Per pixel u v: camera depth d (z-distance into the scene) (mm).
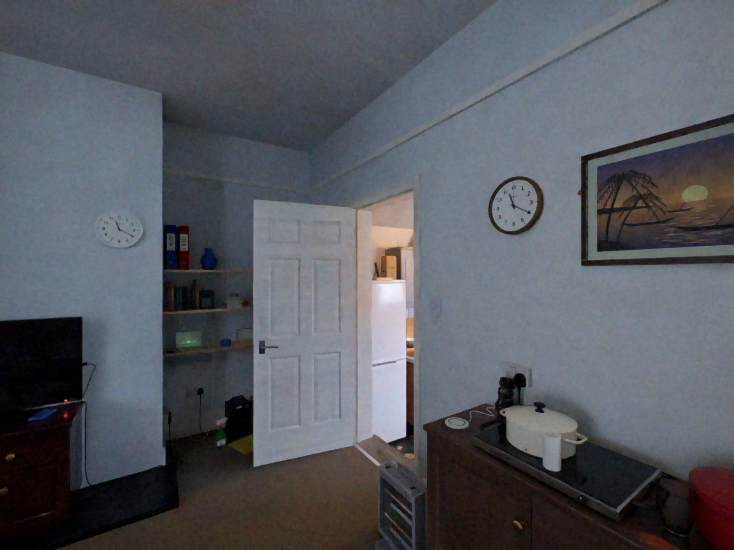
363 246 2816
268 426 2449
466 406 1738
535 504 976
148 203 2330
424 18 1687
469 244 1720
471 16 1675
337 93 2384
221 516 1926
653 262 1068
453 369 1814
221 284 3054
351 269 2701
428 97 1979
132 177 2279
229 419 2833
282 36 1813
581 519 859
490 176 1611
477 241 1677
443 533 1295
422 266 2025
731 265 935
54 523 1794
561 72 1328
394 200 2462
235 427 2815
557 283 1342
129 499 2016
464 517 1204
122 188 2248
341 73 2147
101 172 2186
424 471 2012
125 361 2256
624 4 1149
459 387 1778
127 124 2264
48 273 2043
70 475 1823
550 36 1365
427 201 1987
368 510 1974
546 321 1380
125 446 2256
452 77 1818
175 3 1592
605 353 1199
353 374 2759
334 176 2985
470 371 1716
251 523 1872
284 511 1966
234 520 1895
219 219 3045
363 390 2814
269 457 2450
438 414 1911
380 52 1945
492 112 1601
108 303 2206
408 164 2137
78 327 2025
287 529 1827
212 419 2996
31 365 1910
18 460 1687
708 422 975
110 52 1941
